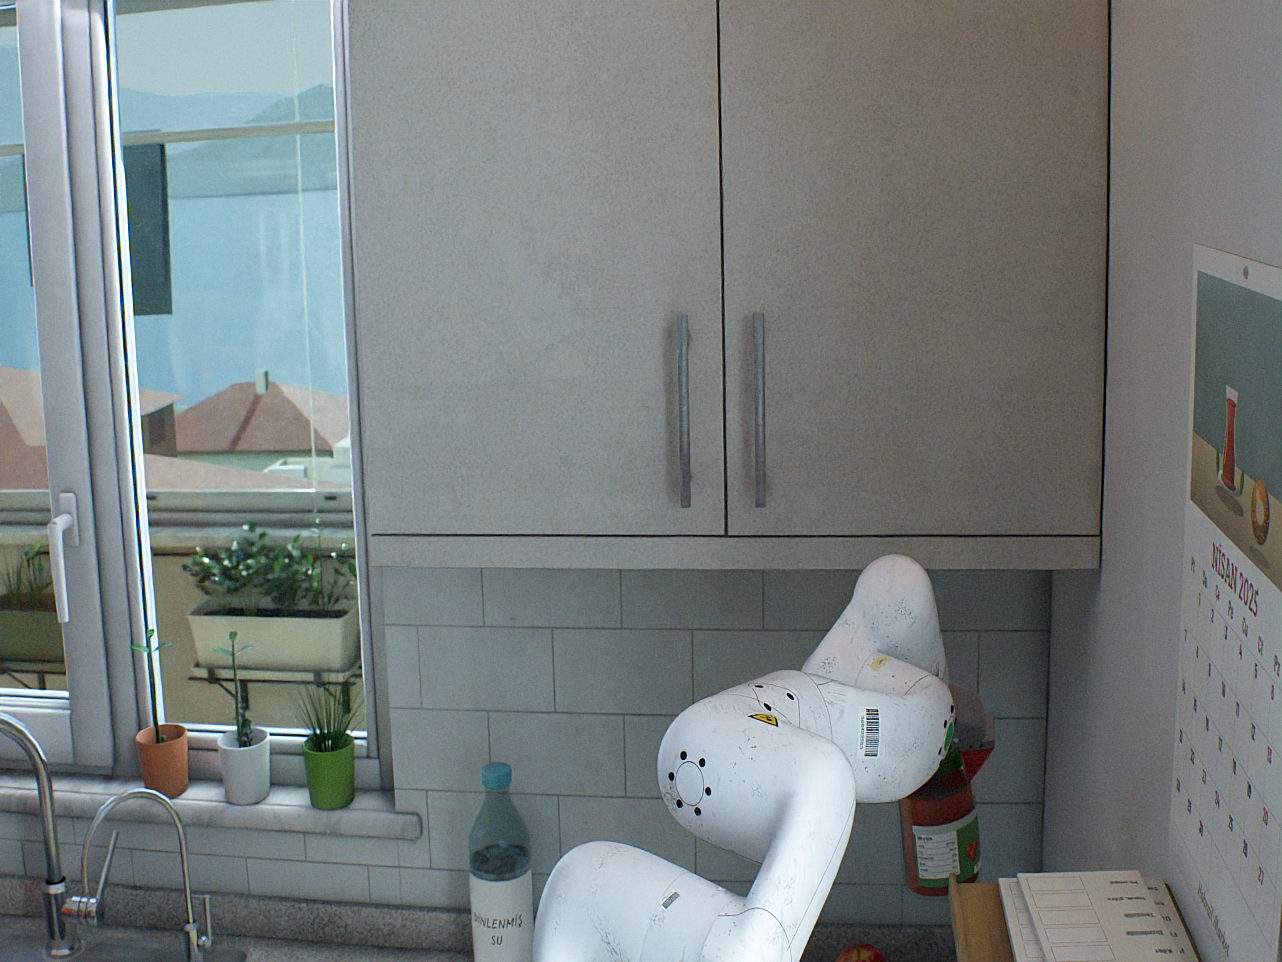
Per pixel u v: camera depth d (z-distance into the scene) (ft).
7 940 6.763
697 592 6.289
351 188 6.464
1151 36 4.080
